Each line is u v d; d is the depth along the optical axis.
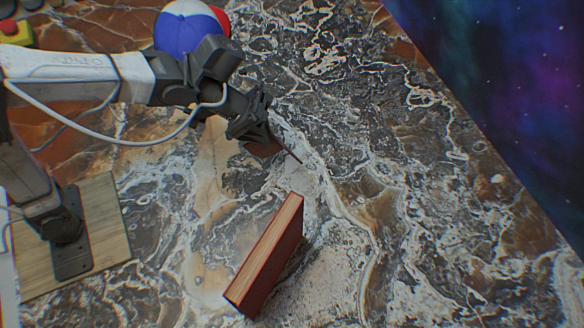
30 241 0.796
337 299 0.754
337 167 0.885
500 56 0.788
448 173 0.877
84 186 0.852
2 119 0.472
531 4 0.681
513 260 0.788
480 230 0.817
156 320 0.737
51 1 1.436
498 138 0.881
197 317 0.740
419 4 0.969
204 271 0.779
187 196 0.853
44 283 0.757
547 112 0.732
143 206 0.843
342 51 1.044
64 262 0.766
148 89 0.575
